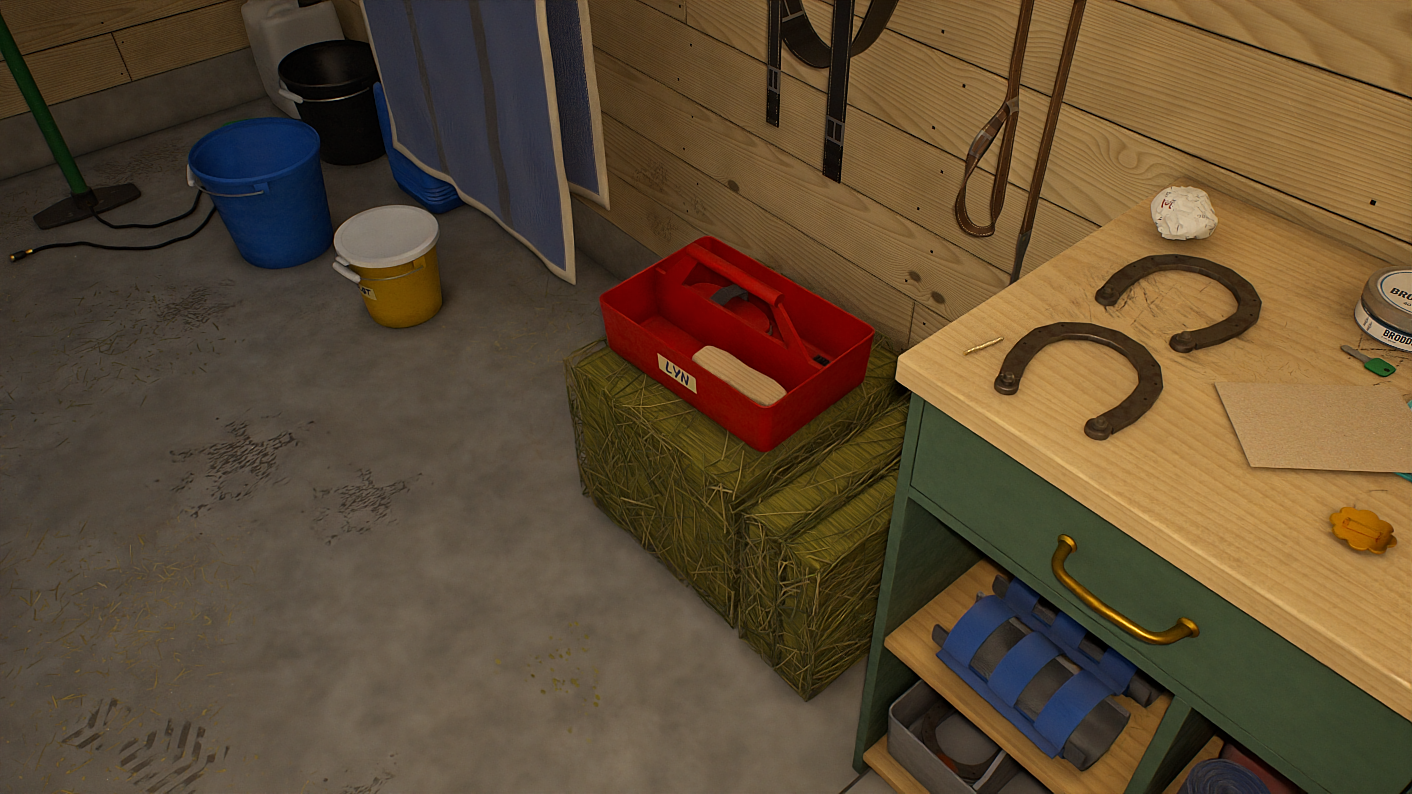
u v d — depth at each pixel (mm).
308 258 2673
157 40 3051
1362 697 848
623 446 1839
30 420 2270
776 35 1462
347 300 2563
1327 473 942
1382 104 1105
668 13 1960
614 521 2026
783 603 1648
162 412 2282
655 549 1985
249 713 1749
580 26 1729
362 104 2911
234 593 1927
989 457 1059
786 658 1737
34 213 2859
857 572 1600
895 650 1393
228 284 2616
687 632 1848
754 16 1781
